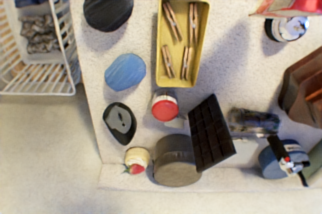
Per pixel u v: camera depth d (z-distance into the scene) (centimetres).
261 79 41.9
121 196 58.8
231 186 61.6
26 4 65.9
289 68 39.0
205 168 34.6
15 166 61.5
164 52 35.8
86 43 35.5
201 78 41.5
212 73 40.7
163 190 58.7
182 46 36.1
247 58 38.4
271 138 50.0
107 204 56.4
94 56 37.4
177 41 35.4
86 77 40.7
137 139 55.3
